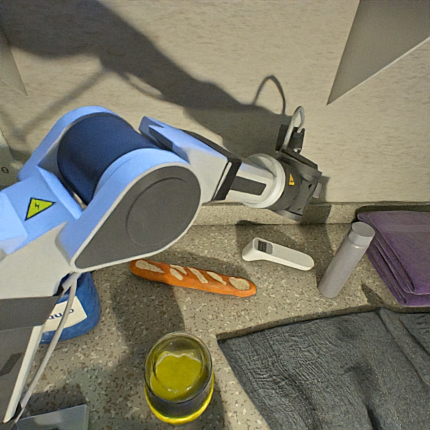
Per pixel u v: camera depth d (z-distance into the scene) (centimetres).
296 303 52.1
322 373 42.6
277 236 65.2
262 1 39.7
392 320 47.1
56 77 44.2
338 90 46.4
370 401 38.3
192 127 51.7
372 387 39.0
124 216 13.9
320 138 55.2
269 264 58.8
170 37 41.8
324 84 48.2
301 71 46.5
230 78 46.4
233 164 20.9
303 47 44.1
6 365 16.4
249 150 55.8
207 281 51.8
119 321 47.4
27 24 39.4
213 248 61.2
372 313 50.5
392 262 53.8
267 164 28.7
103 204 13.3
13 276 13.6
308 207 65.3
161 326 47.3
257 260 59.4
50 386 39.5
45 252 14.1
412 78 48.7
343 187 64.1
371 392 38.7
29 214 14.4
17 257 13.2
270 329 47.3
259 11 40.5
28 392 28.8
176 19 40.4
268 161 28.6
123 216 13.8
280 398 39.6
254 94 48.5
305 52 44.6
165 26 40.8
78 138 16.4
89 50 42.1
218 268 57.2
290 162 34.4
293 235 65.8
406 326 48.9
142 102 47.9
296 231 66.8
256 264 58.6
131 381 40.7
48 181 16.1
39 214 14.4
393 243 55.0
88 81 45.0
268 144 55.2
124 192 13.1
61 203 14.7
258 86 47.6
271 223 67.9
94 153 15.3
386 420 36.0
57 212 14.4
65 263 15.4
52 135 17.4
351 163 59.8
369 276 57.9
